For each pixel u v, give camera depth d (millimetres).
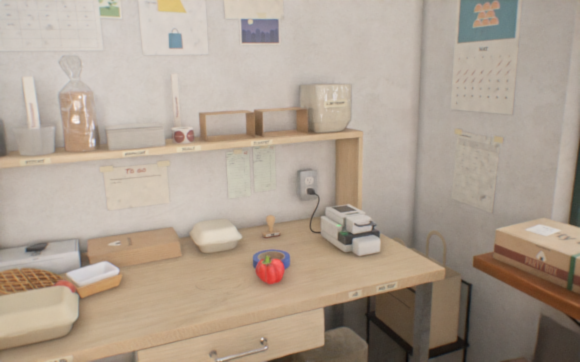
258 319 1154
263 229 1717
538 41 1394
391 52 1830
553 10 1339
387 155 1925
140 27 1465
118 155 1352
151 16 1468
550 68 1367
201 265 1416
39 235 1479
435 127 1852
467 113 1687
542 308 1483
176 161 1596
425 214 1967
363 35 1768
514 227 1291
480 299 1728
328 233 1567
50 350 1002
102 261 1394
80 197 1502
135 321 1110
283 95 1695
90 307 1179
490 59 1562
